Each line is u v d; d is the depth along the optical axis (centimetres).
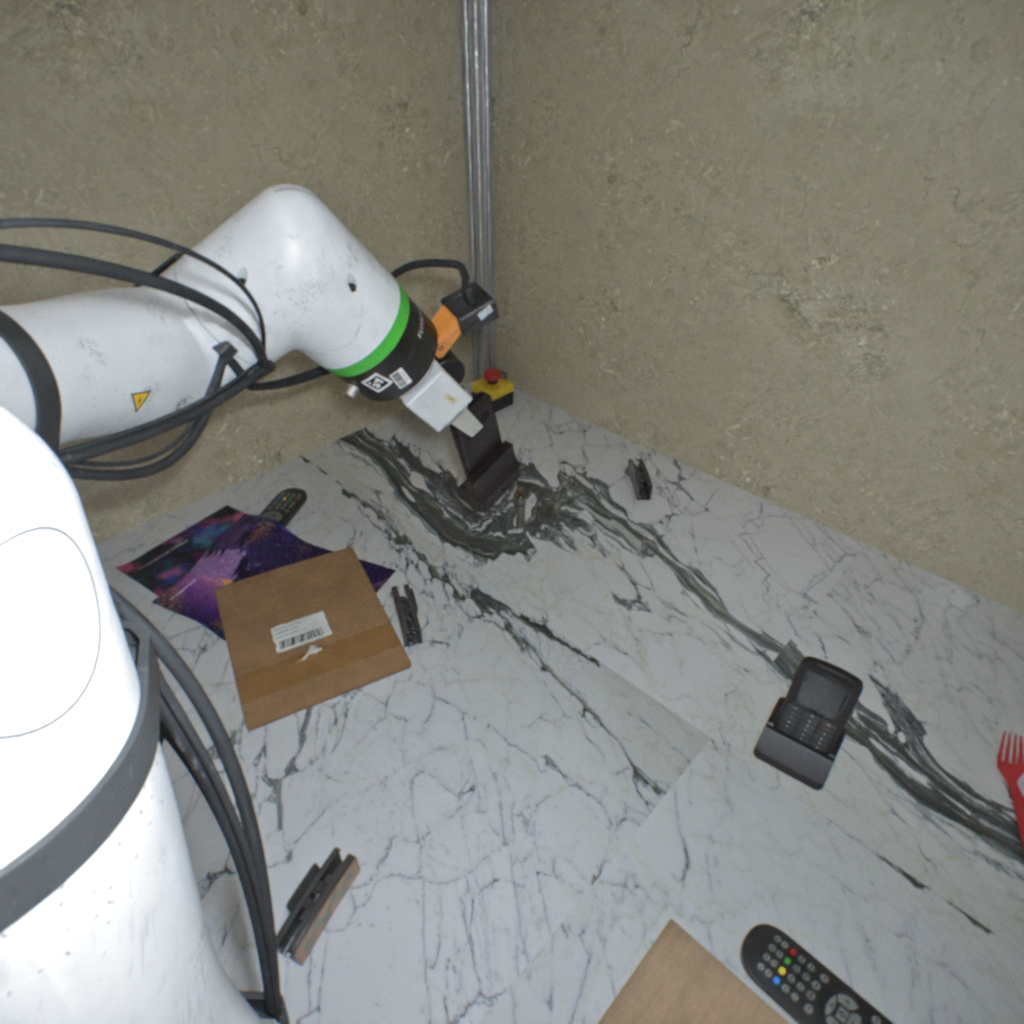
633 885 64.3
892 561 104.0
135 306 44.8
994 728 79.0
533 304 136.3
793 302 98.5
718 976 57.7
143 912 17.2
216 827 68.6
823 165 87.5
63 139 80.6
